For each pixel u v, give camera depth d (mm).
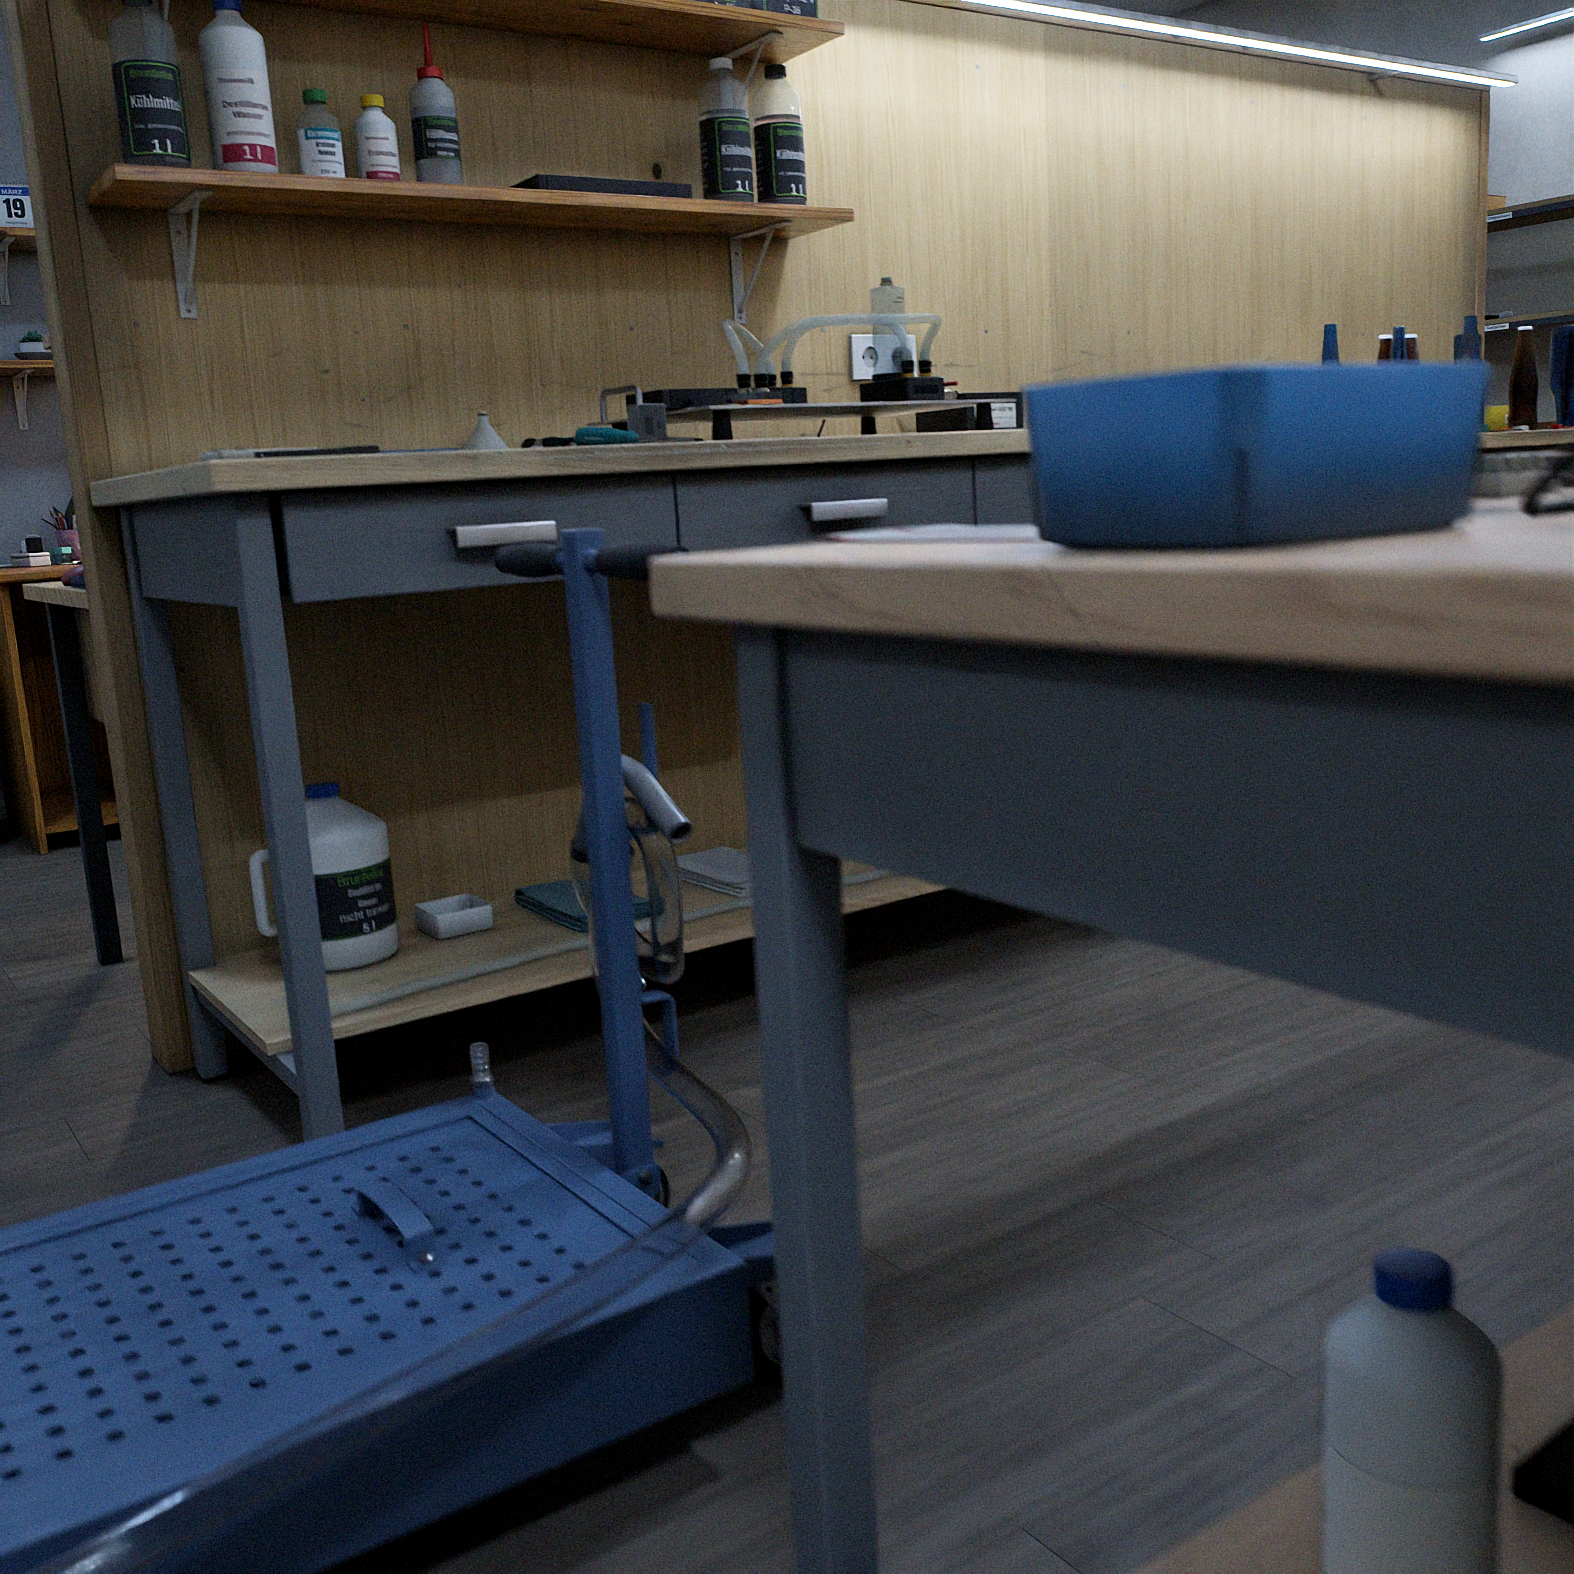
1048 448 668
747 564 803
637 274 2669
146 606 2213
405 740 2538
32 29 2112
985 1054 2274
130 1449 1121
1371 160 3720
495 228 2517
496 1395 1204
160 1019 2370
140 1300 1336
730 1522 1276
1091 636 605
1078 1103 2078
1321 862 577
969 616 663
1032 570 627
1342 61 3612
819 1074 906
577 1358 1243
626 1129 1539
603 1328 1254
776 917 889
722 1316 1322
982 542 826
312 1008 1838
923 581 686
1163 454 616
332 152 2233
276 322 2342
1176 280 3401
